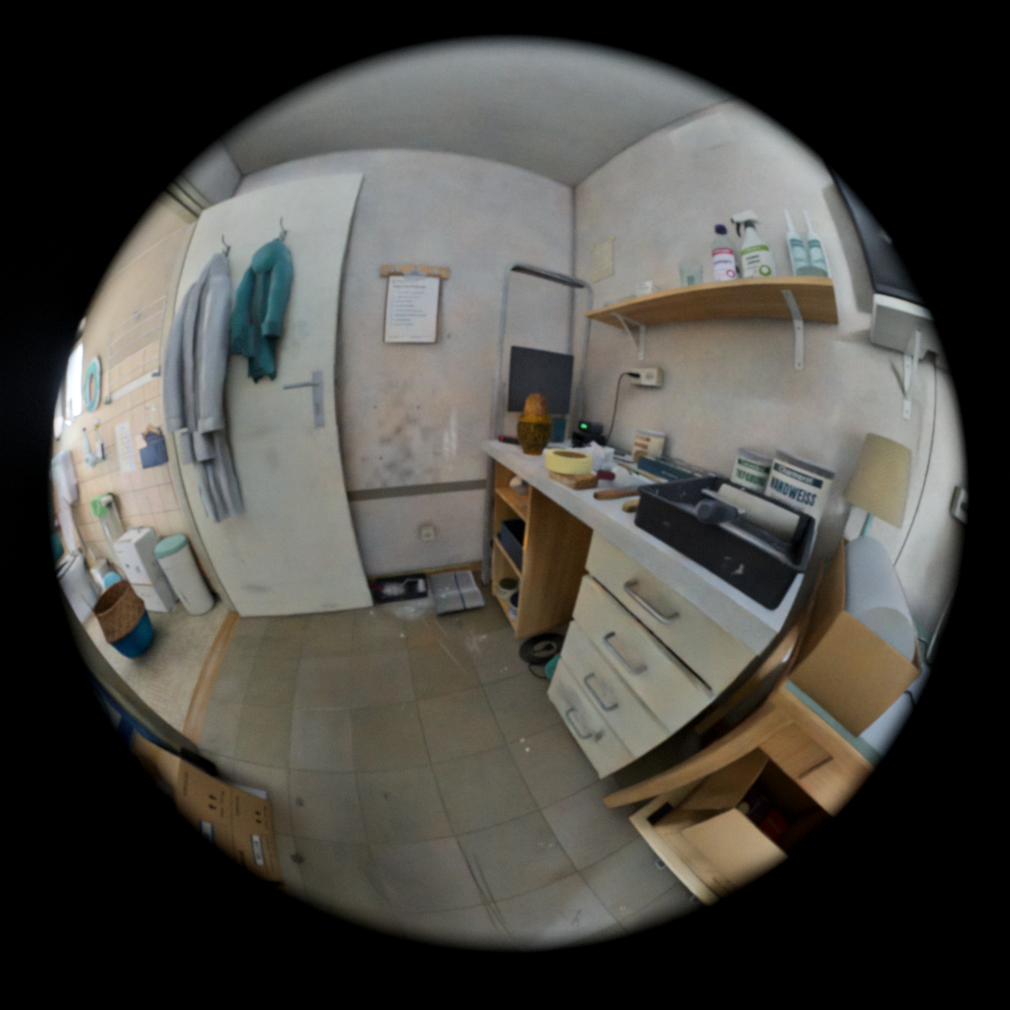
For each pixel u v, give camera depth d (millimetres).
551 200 832
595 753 463
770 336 381
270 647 730
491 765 517
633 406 916
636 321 754
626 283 788
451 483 1249
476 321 1010
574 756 541
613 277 838
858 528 229
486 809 375
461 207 738
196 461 468
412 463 1142
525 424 718
